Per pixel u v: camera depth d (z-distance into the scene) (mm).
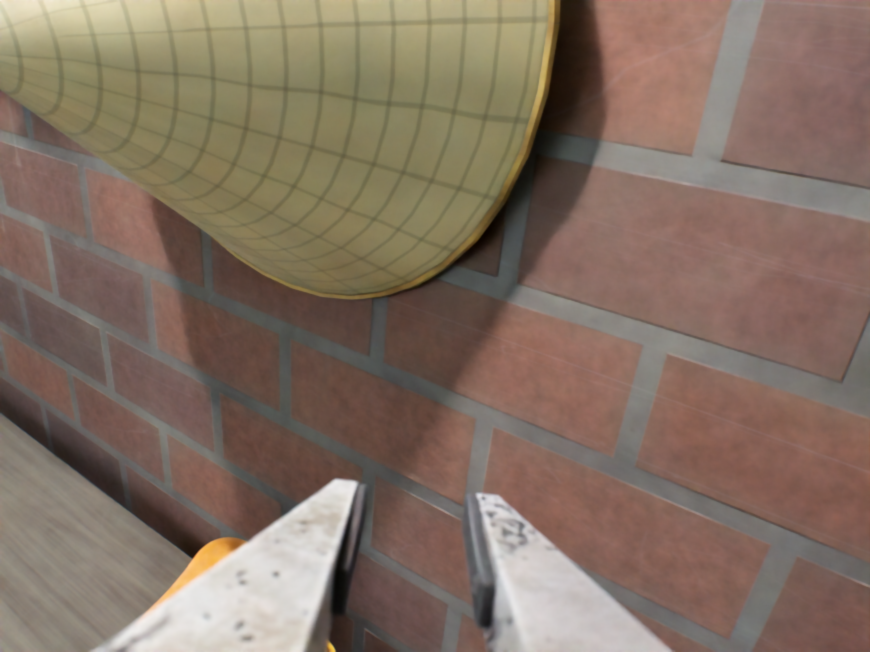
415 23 275
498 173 330
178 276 569
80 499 724
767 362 310
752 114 280
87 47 261
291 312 497
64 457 856
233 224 371
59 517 694
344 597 86
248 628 63
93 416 762
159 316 607
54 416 831
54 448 867
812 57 261
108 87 274
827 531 318
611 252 337
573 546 412
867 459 297
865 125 258
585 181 333
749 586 351
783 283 295
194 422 631
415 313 426
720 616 367
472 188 335
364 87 288
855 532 310
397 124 303
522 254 367
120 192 580
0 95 653
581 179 334
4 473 749
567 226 347
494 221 371
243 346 546
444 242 369
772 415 316
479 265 386
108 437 756
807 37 260
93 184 602
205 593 69
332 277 423
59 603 592
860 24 249
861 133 260
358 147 310
